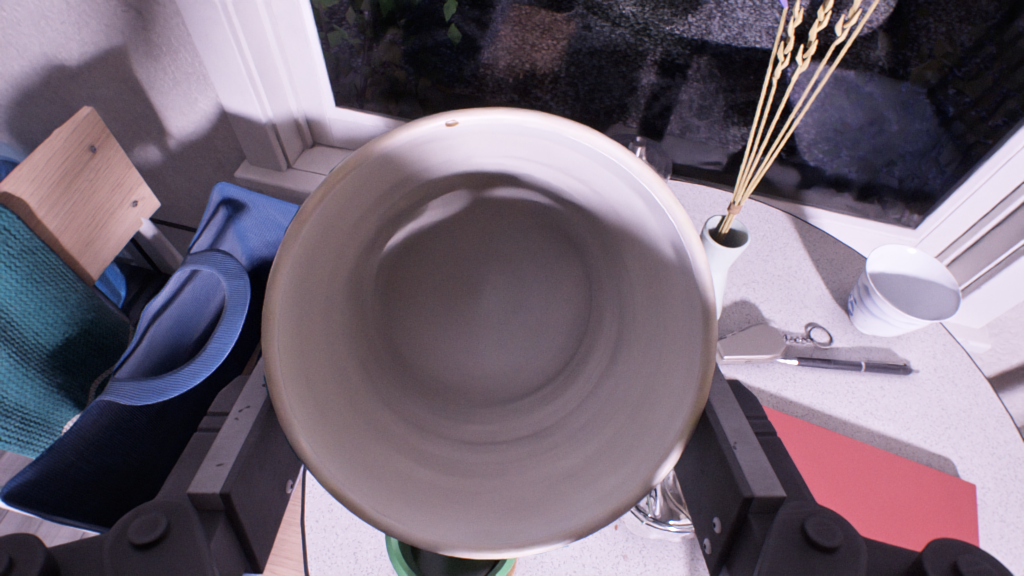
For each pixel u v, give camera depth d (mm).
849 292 570
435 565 401
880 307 490
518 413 153
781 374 515
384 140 88
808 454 460
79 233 599
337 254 109
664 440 100
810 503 79
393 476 108
